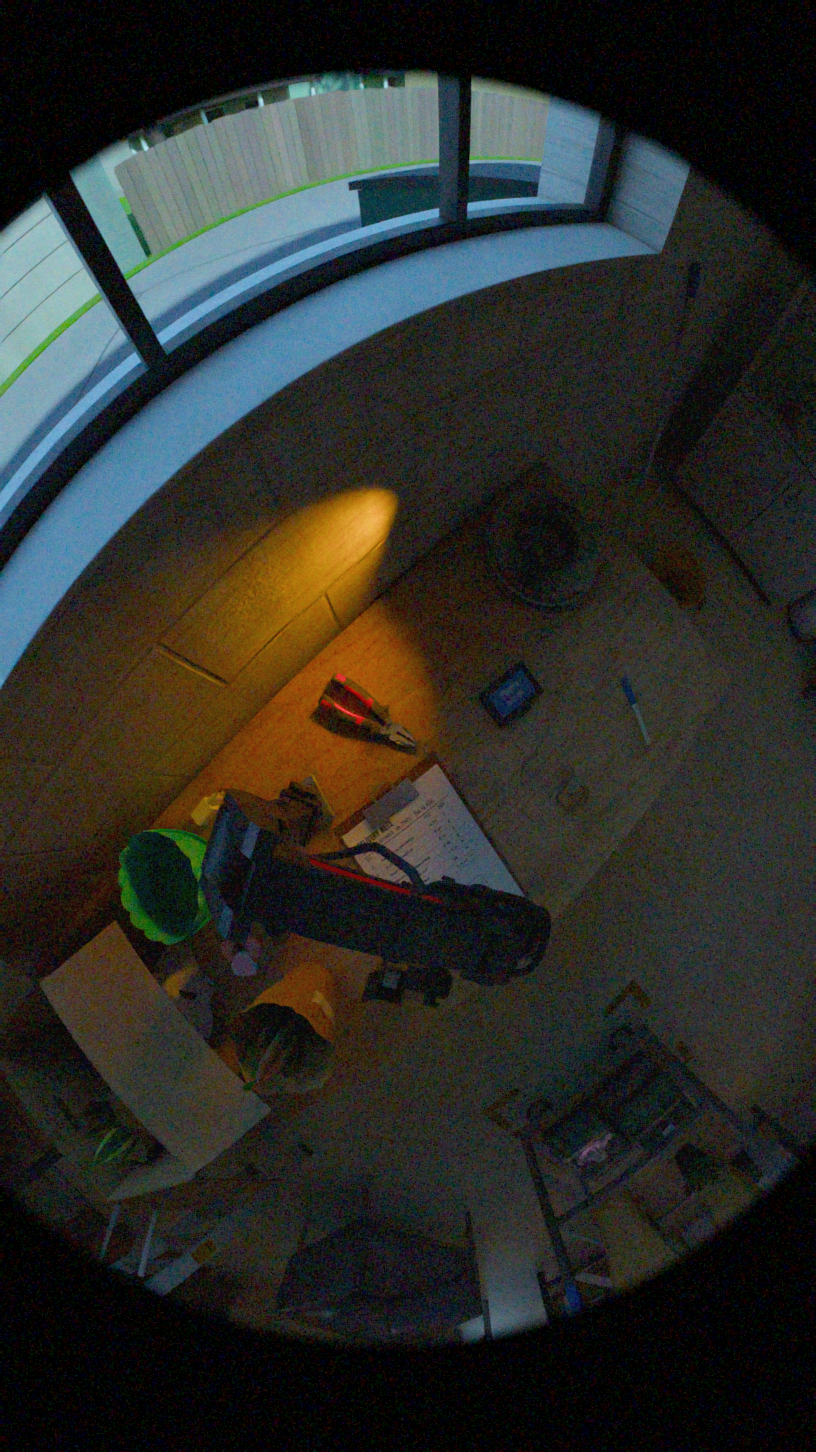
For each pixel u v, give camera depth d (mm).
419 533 698
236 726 741
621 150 179
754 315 769
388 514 575
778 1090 1029
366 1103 1337
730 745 1480
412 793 702
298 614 612
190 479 289
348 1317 510
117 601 321
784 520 1142
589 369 590
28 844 426
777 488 1081
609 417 888
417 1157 1259
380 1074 1363
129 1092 348
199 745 676
